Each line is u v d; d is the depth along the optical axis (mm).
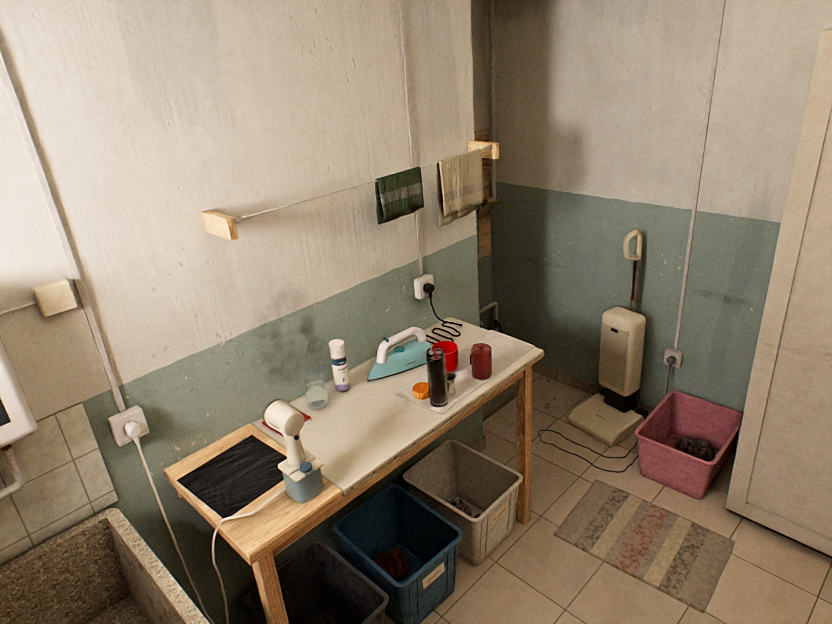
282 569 2156
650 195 2841
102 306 1554
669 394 3041
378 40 1972
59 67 1357
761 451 2379
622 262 3071
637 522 2606
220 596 2093
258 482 1711
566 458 3020
